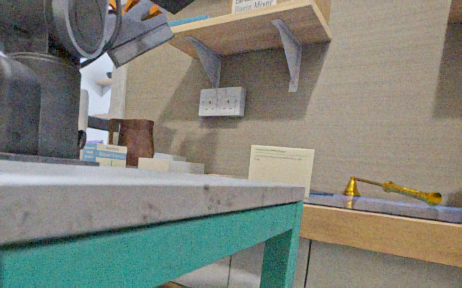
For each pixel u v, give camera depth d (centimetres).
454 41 74.7
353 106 86.9
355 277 37.2
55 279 8.9
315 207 36.8
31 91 25.7
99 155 78.4
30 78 25.6
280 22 80.8
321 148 91.9
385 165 83.0
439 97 76.4
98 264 10.2
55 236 8.7
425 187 78.3
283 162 48.8
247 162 105.1
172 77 121.7
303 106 94.5
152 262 12.7
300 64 94.6
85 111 99.4
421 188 78.8
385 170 83.0
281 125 98.4
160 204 12.4
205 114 109.4
